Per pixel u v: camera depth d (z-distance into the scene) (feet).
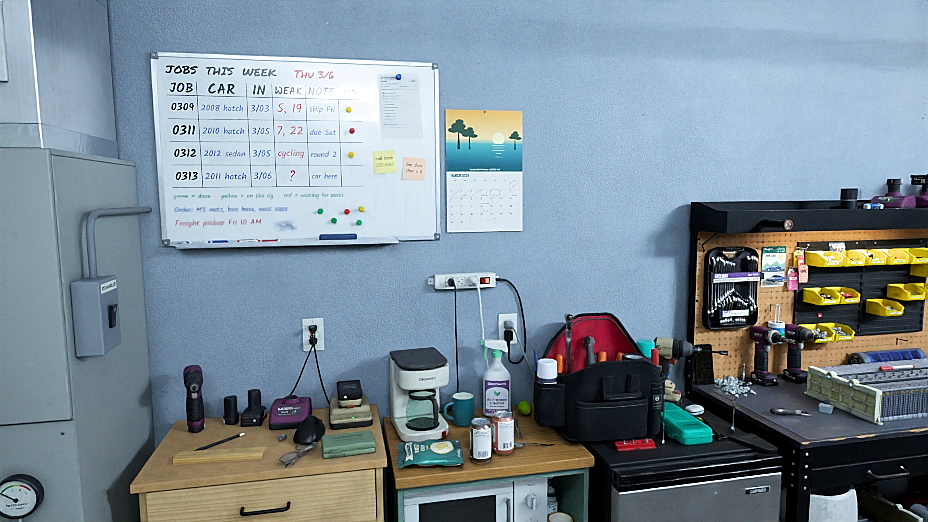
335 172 6.509
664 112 7.321
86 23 5.306
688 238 7.577
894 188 7.571
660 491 5.554
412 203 6.728
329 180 6.504
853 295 7.710
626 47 7.124
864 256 7.584
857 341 8.123
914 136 8.168
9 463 4.458
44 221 4.303
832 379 6.727
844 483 5.936
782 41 7.571
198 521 5.129
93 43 5.447
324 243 6.368
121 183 5.678
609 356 7.074
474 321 7.073
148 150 6.115
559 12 6.900
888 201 7.500
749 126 7.597
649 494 5.532
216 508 5.150
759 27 7.480
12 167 4.224
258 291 6.500
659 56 7.228
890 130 8.072
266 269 6.493
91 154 5.317
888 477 5.901
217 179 6.255
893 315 7.783
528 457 5.793
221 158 6.242
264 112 6.285
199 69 6.106
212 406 6.522
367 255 6.716
